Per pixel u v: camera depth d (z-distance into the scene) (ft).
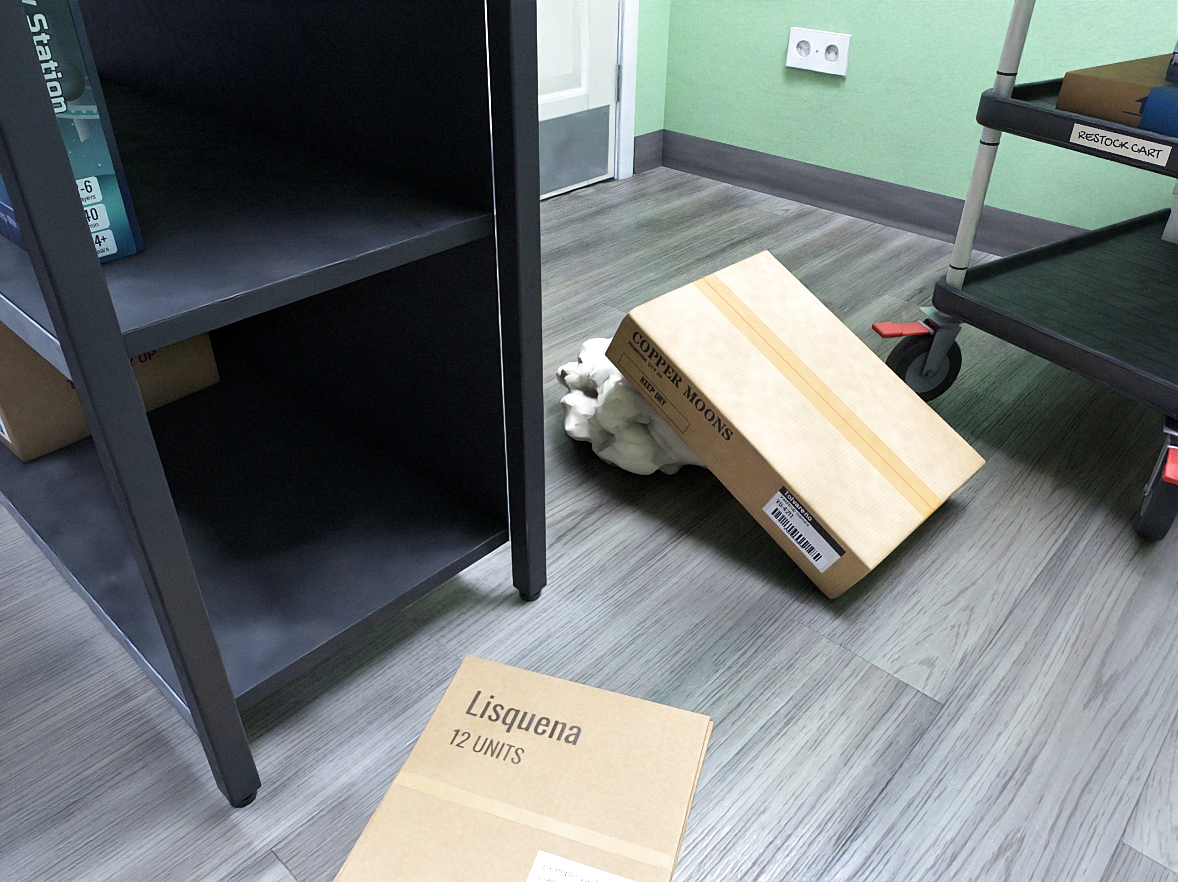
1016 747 2.838
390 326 3.219
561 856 2.481
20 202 1.596
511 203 2.509
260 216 2.523
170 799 2.639
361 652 3.144
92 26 3.941
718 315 3.733
